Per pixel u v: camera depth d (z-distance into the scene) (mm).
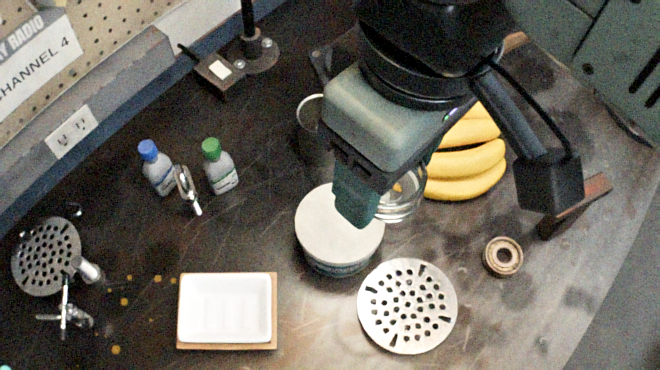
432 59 192
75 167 749
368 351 615
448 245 684
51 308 635
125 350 611
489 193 723
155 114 796
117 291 651
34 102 612
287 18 901
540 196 201
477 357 608
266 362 609
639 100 134
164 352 612
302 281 661
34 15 528
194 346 582
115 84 686
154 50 708
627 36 123
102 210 712
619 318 1497
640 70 127
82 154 745
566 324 624
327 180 735
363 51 221
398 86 217
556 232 655
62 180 737
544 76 836
